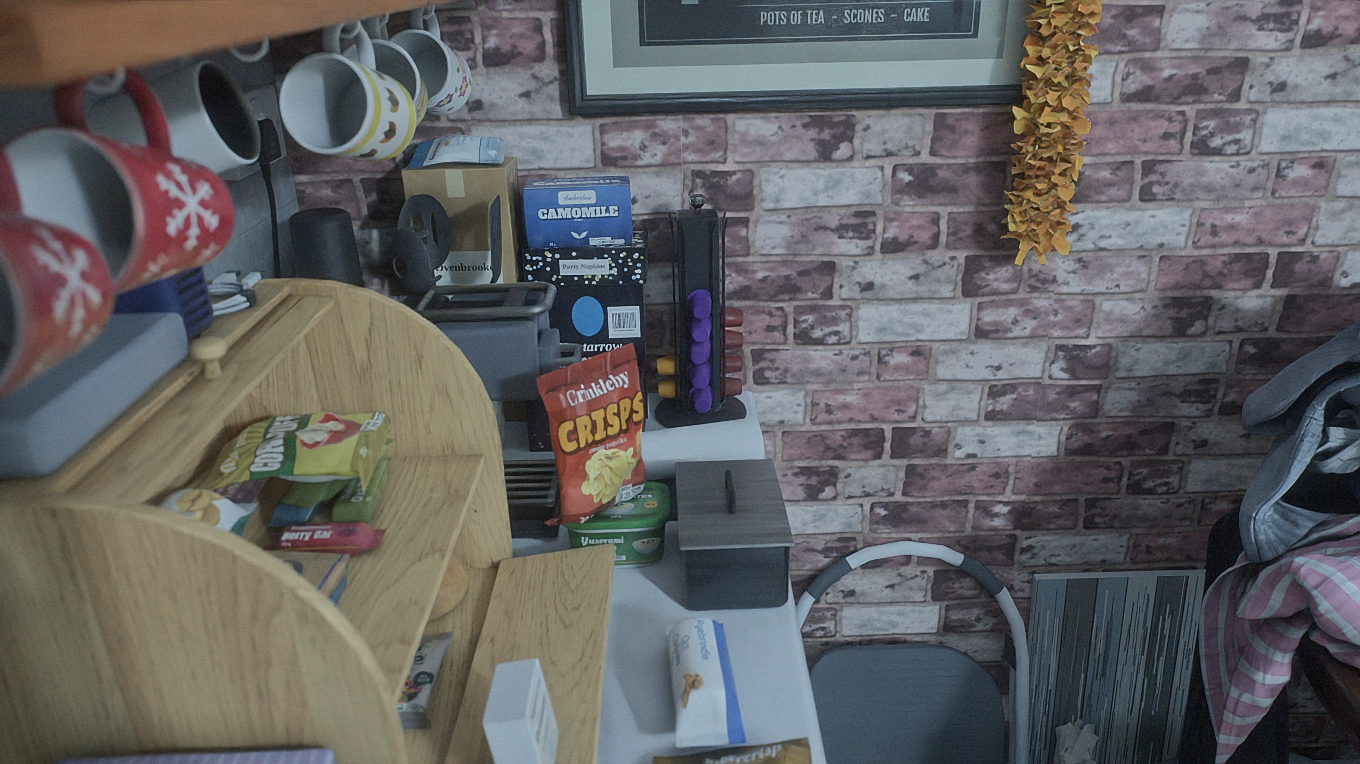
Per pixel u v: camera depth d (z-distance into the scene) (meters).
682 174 1.302
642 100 1.244
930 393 1.439
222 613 0.549
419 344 0.900
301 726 0.583
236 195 1.125
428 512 0.849
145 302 0.699
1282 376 1.164
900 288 1.372
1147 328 1.402
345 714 0.580
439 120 1.269
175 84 0.723
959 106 1.272
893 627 1.611
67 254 0.396
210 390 0.684
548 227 1.239
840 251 1.349
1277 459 1.144
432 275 1.224
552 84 1.253
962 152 1.296
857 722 1.549
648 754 0.780
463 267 1.258
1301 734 1.719
